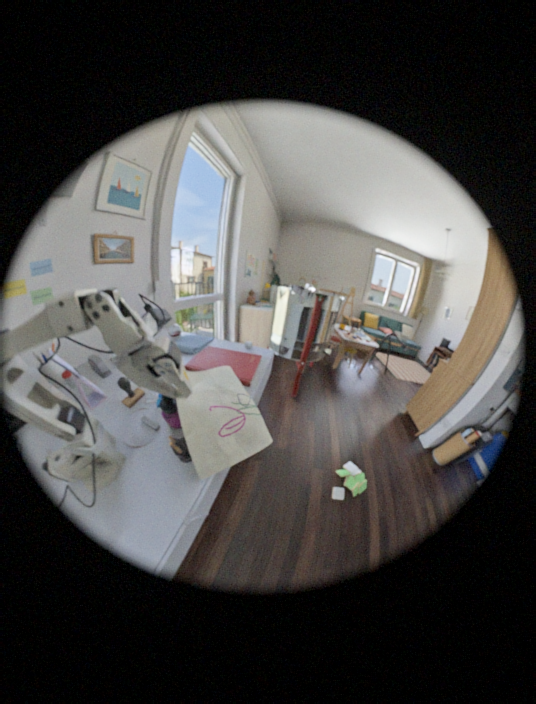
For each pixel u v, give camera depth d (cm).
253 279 194.5
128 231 30.0
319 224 229.8
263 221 160.9
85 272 22.0
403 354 251.6
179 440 16.0
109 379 26.5
